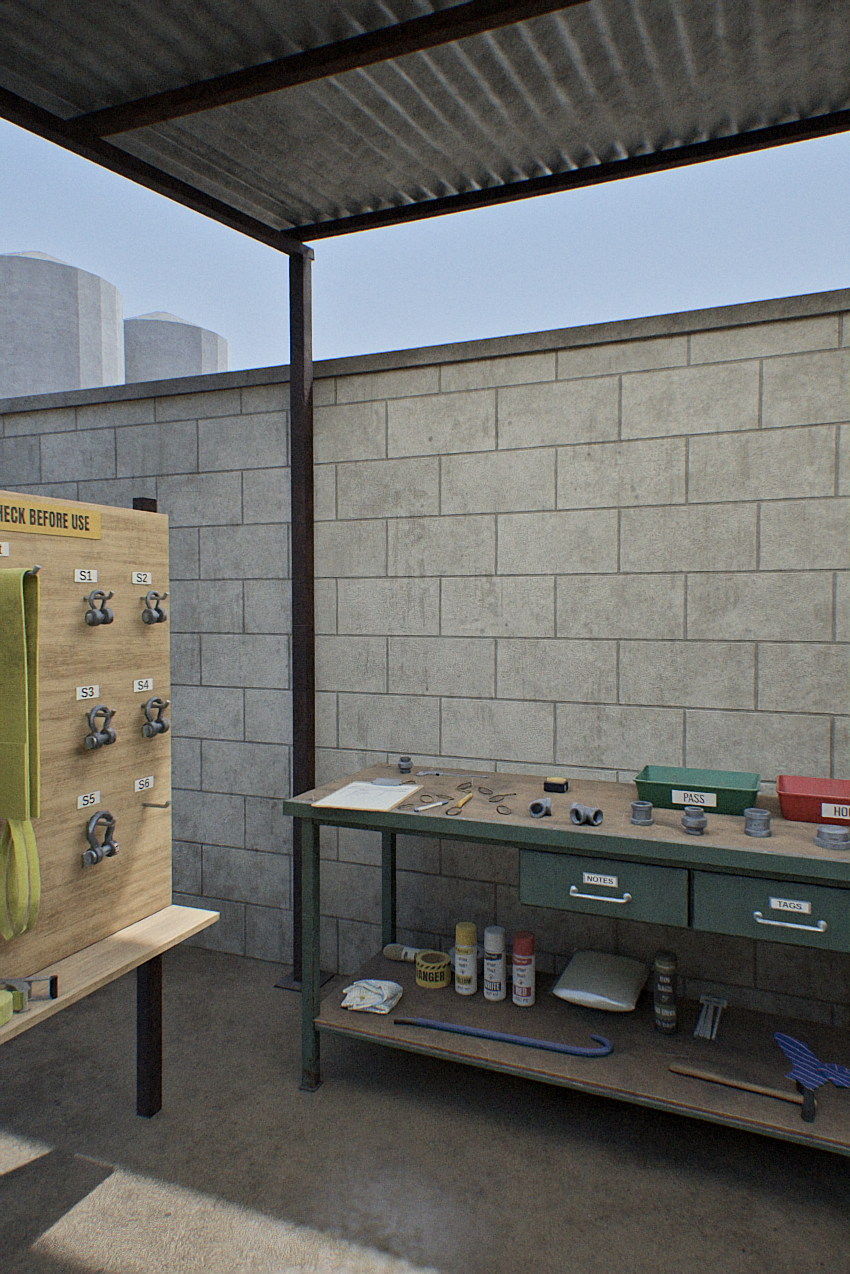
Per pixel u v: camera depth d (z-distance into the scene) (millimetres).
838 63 2051
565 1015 2429
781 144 2379
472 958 2549
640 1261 1807
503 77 2037
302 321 2978
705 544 2594
